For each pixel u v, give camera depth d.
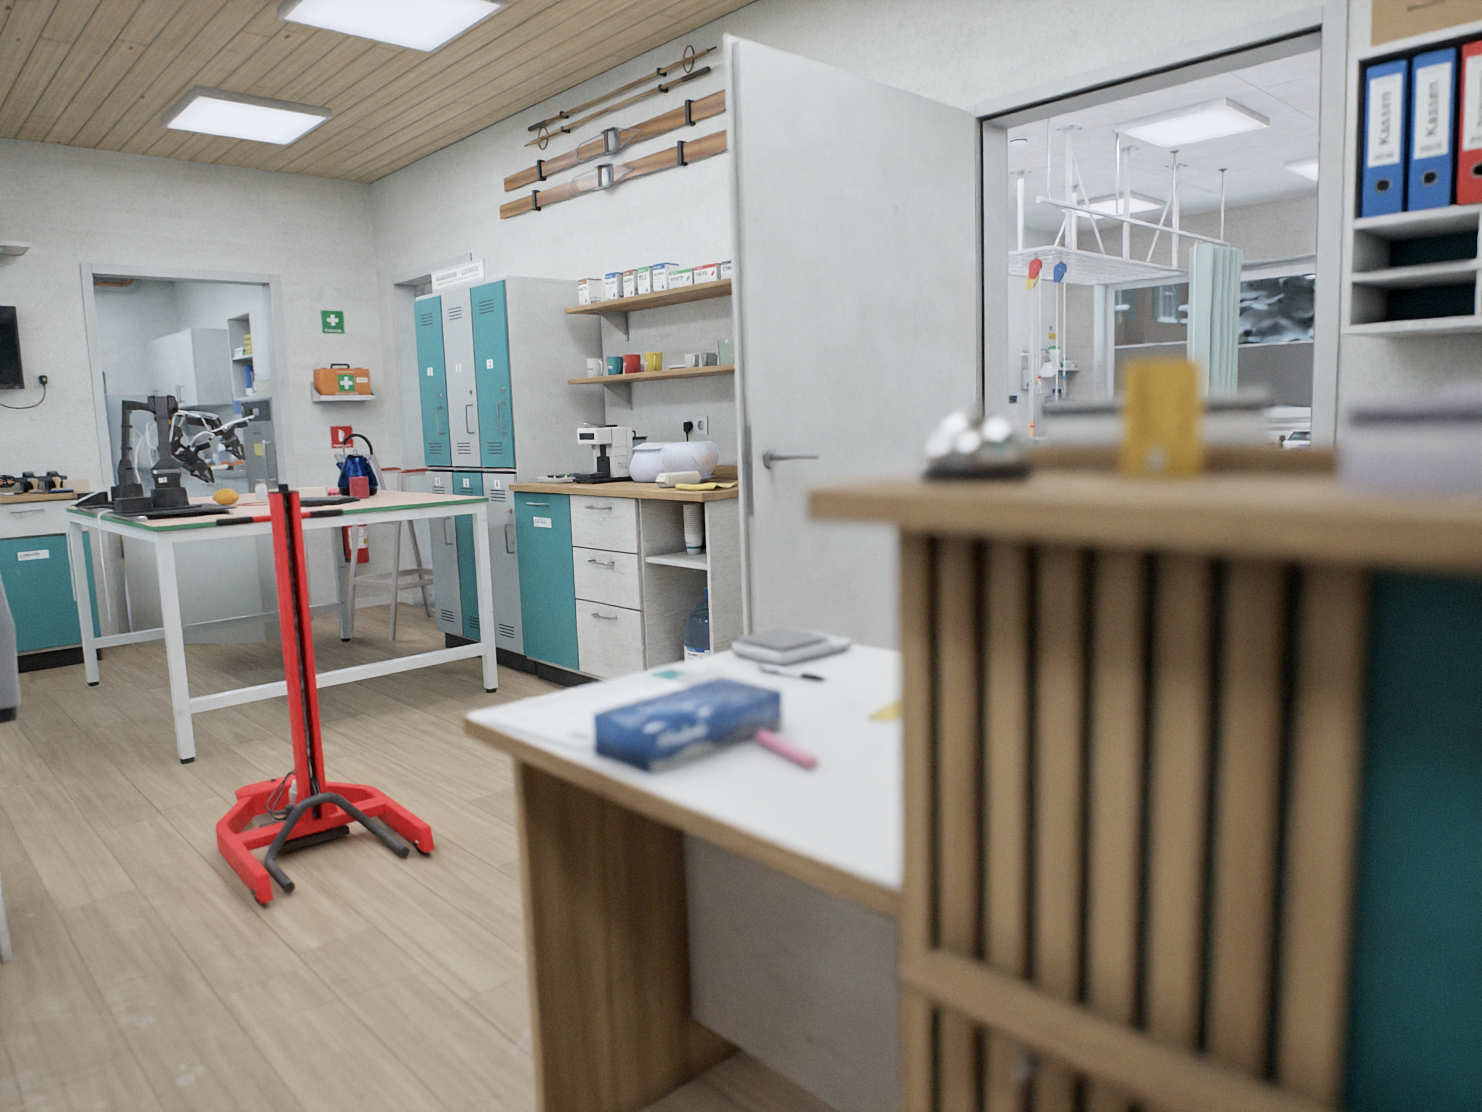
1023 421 9.033
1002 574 0.749
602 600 4.056
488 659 4.365
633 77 4.422
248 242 5.994
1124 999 0.713
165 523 3.537
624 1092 1.657
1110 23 2.852
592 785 1.222
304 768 2.743
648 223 4.458
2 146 5.134
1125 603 0.681
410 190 6.067
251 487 6.959
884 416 2.949
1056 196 7.550
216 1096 1.747
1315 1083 0.621
